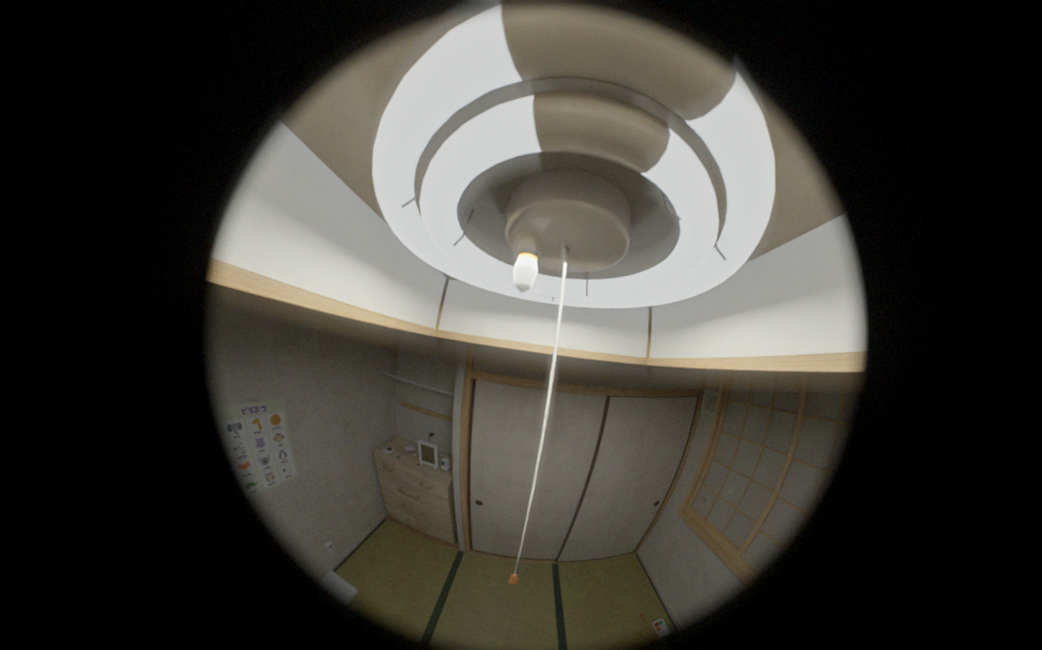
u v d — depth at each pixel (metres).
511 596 0.452
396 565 0.430
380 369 1.237
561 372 1.043
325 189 0.069
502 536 0.915
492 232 0.203
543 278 0.253
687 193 0.053
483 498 0.969
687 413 1.003
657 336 0.356
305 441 0.414
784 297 0.075
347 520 0.461
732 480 0.455
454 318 0.393
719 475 0.565
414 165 0.065
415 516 0.895
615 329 0.390
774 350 0.088
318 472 0.426
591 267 0.185
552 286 0.253
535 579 0.638
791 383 0.306
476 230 0.199
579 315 0.393
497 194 0.138
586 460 1.008
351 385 0.893
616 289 0.220
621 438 0.996
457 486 0.938
